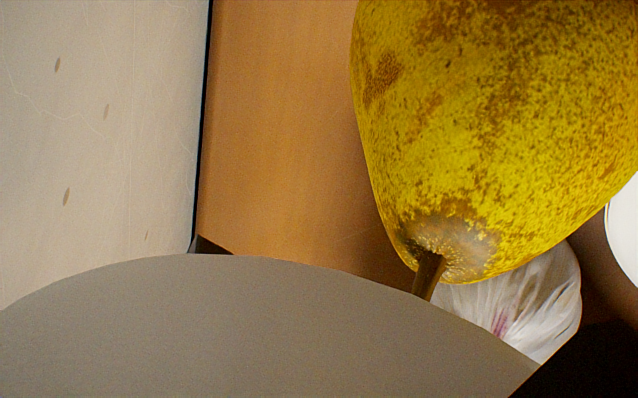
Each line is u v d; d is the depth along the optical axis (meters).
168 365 0.069
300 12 0.330
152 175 0.336
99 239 0.294
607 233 0.342
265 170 0.380
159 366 0.069
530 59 0.229
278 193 0.386
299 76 0.347
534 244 0.246
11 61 0.200
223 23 0.341
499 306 0.331
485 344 0.084
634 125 0.240
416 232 0.242
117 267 0.085
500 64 0.230
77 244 0.275
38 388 0.069
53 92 0.227
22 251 0.234
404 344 0.077
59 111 0.234
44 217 0.243
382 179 0.247
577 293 0.337
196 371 0.069
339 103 0.349
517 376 0.081
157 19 0.292
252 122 0.366
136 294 0.078
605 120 0.235
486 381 0.077
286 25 0.334
